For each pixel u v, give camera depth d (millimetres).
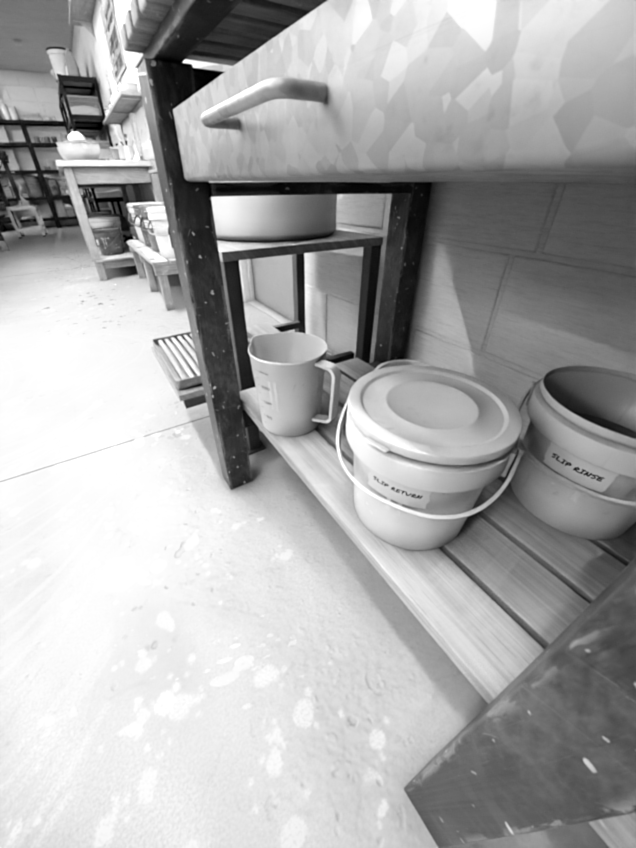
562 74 114
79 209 2598
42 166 6708
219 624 626
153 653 585
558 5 109
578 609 404
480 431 384
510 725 214
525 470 522
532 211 623
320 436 689
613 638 139
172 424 1151
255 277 2239
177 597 667
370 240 886
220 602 659
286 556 742
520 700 199
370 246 904
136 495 888
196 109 389
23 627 616
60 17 4122
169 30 361
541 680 180
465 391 458
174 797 440
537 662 198
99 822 420
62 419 1177
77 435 1101
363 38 176
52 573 706
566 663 163
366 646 595
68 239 5368
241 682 551
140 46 442
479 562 458
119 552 749
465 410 420
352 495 559
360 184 666
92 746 482
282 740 491
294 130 249
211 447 1050
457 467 359
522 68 123
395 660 576
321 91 207
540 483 494
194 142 425
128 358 1591
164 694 536
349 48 185
